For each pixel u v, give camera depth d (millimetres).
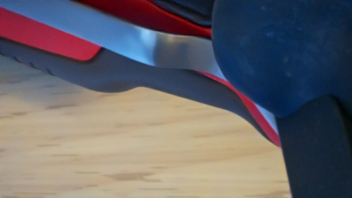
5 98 209
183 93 155
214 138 185
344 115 57
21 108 208
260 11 61
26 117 209
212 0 142
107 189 209
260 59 62
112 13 152
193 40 144
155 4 147
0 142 218
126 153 200
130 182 204
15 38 166
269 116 148
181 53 145
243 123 179
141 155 198
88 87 165
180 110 185
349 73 58
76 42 159
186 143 189
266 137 152
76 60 162
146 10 148
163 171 197
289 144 61
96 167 207
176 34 143
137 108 191
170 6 145
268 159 181
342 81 59
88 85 164
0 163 223
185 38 144
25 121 210
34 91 203
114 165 204
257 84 62
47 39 162
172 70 152
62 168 213
